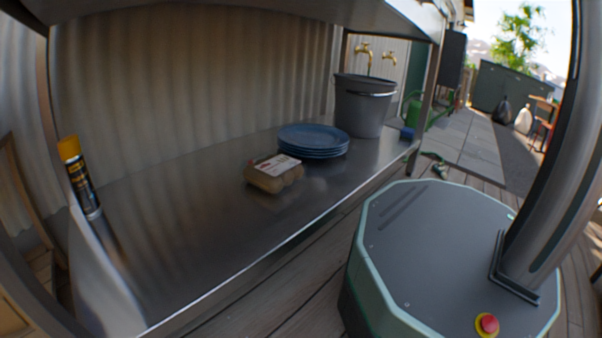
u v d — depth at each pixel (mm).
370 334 314
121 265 293
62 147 267
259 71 907
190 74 667
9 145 151
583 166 164
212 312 458
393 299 283
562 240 202
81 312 177
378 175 717
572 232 188
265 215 486
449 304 270
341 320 490
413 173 1223
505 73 3871
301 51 1028
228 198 523
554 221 212
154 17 467
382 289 299
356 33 1053
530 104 3690
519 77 3654
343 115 953
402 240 391
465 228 427
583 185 167
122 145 559
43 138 290
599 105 123
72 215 346
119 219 390
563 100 220
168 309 256
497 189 1161
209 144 838
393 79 2018
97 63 376
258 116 1009
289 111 1131
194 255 361
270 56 898
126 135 552
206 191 536
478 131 2525
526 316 222
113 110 491
